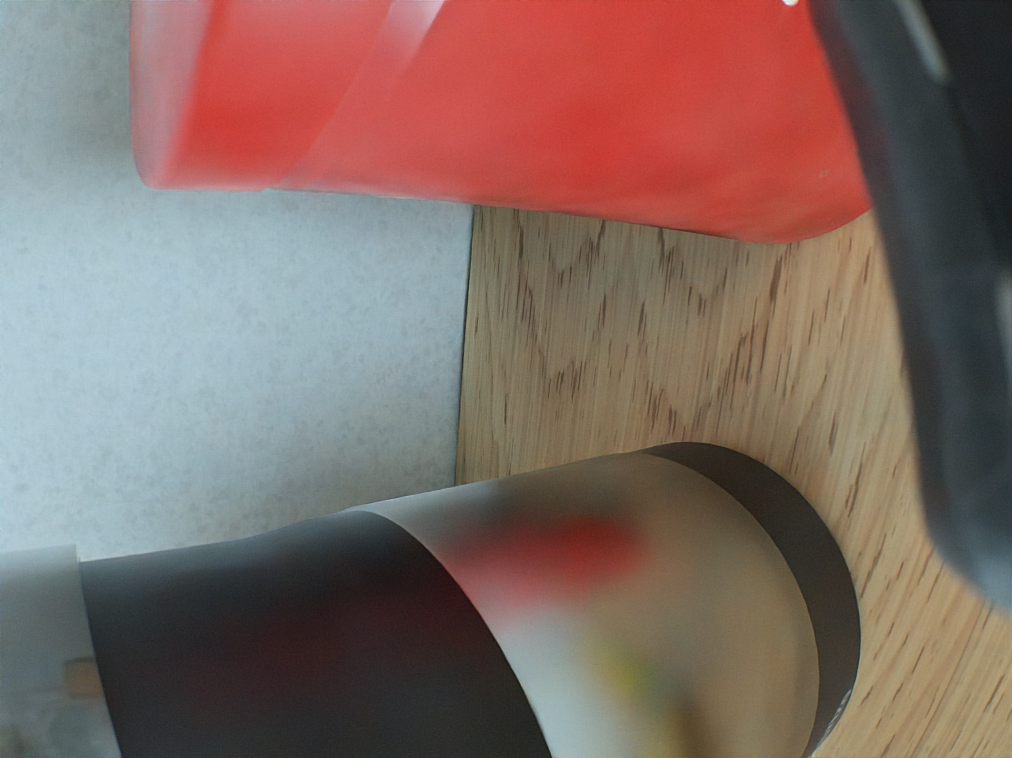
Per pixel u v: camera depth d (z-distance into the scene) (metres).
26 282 0.156
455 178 0.078
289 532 0.099
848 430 0.129
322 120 0.058
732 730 0.089
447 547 0.093
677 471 0.128
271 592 0.080
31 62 0.139
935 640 0.110
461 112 0.063
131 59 0.071
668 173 0.086
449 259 0.238
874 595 0.123
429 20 0.051
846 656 0.114
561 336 0.203
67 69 0.146
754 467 0.136
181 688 0.062
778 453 0.144
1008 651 0.095
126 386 0.181
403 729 0.069
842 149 0.093
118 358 0.178
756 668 0.096
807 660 0.104
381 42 0.053
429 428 0.251
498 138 0.069
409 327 0.235
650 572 0.098
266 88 0.051
